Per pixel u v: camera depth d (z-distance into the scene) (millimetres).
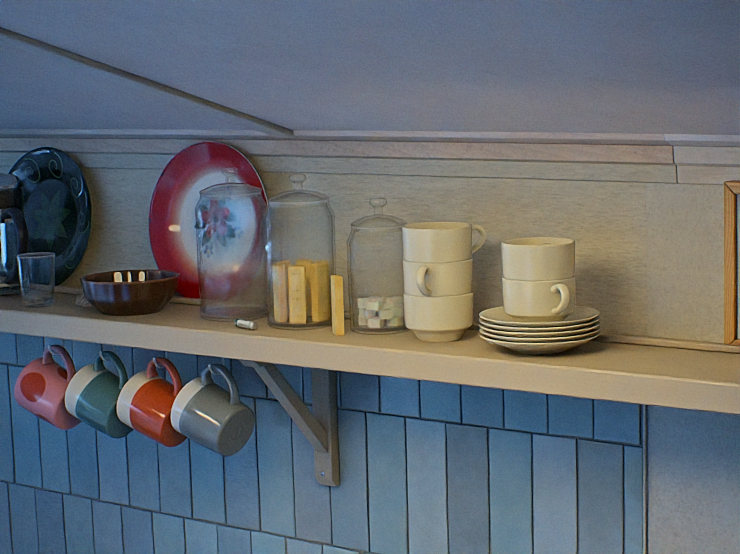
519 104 2014
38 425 2853
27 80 2295
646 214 2139
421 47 1793
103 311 2454
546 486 2268
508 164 2240
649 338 2090
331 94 2112
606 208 2171
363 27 1740
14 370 2870
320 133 2380
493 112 2083
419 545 2405
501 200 2264
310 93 2123
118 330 2402
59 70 2193
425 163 2318
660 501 2174
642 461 2178
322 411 2455
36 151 2754
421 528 2399
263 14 1742
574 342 2021
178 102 2262
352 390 2443
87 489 2798
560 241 2096
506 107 2042
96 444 2774
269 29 1806
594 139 2128
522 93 1950
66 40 1999
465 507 2351
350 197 2411
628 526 2200
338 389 2458
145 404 2442
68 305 2565
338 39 1809
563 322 2011
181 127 2512
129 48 1998
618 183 2157
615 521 2210
